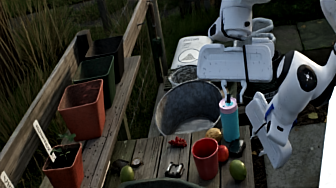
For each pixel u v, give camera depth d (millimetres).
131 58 1698
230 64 1049
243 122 3296
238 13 1032
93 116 1251
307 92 1164
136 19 2296
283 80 1241
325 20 4418
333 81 1241
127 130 2012
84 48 1652
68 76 1532
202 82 2389
